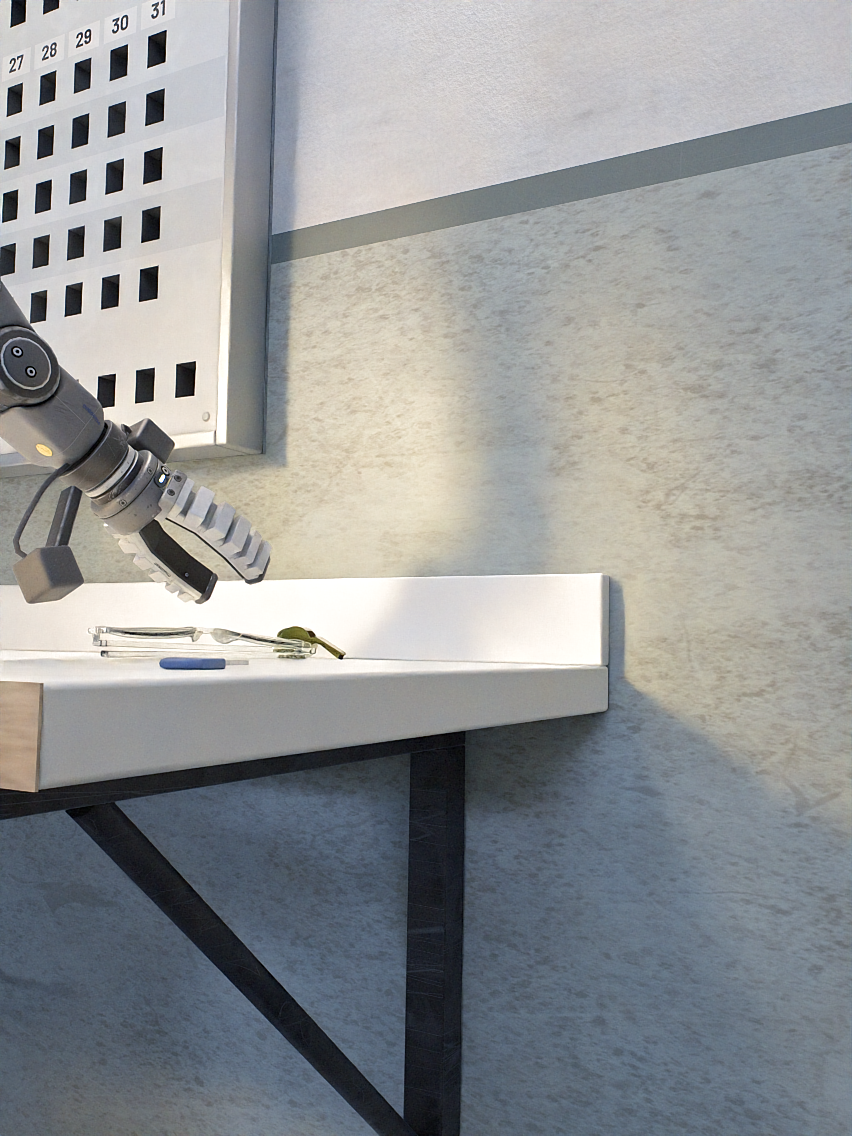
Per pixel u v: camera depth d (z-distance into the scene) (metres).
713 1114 0.626
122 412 0.854
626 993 0.657
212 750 0.342
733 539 0.645
